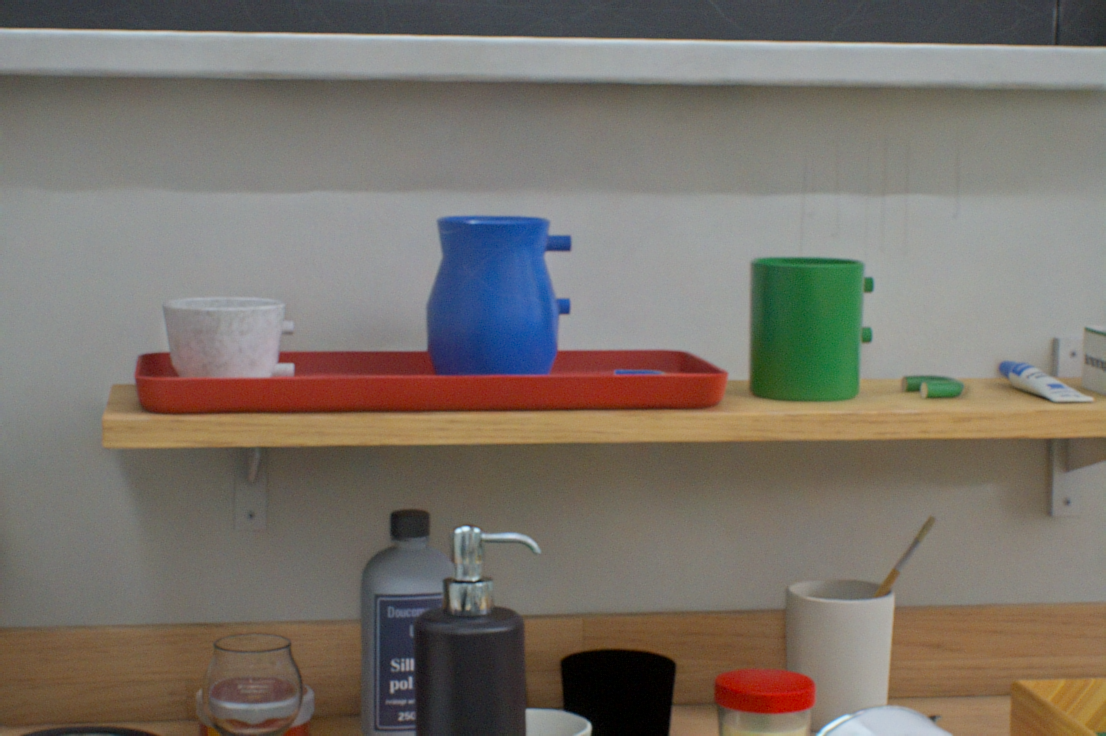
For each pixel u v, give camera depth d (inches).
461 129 65.13
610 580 67.47
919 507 68.72
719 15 67.70
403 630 62.22
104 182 63.73
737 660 67.66
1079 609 69.18
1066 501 68.84
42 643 64.34
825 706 64.48
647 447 67.15
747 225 66.80
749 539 68.00
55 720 64.67
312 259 64.92
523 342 60.16
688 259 66.65
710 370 62.01
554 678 66.84
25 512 64.52
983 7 68.95
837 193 67.11
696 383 59.69
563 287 66.16
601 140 65.81
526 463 66.64
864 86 64.87
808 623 64.41
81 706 64.74
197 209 64.23
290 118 64.33
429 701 54.65
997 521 69.17
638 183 66.14
